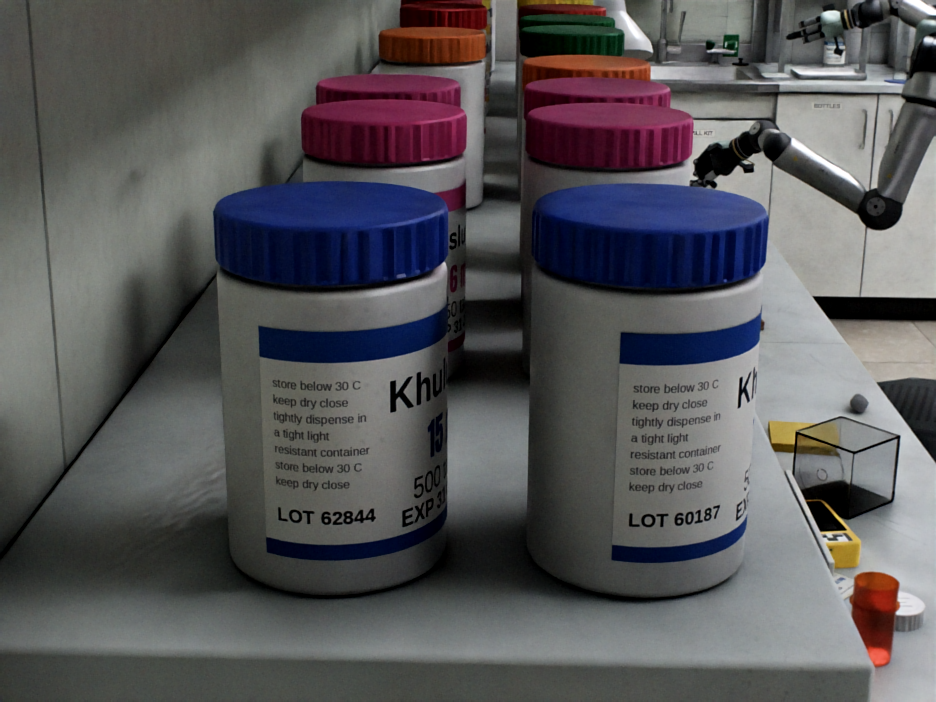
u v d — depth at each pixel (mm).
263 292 372
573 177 530
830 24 4204
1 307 428
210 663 367
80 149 505
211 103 728
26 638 372
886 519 1515
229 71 773
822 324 2196
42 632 375
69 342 496
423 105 568
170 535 432
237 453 394
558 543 400
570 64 705
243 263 373
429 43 831
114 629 377
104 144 535
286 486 385
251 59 839
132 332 580
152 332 613
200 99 701
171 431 514
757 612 388
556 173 534
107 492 462
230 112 778
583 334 377
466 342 618
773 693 365
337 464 381
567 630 378
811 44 5686
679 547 389
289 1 981
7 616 383
